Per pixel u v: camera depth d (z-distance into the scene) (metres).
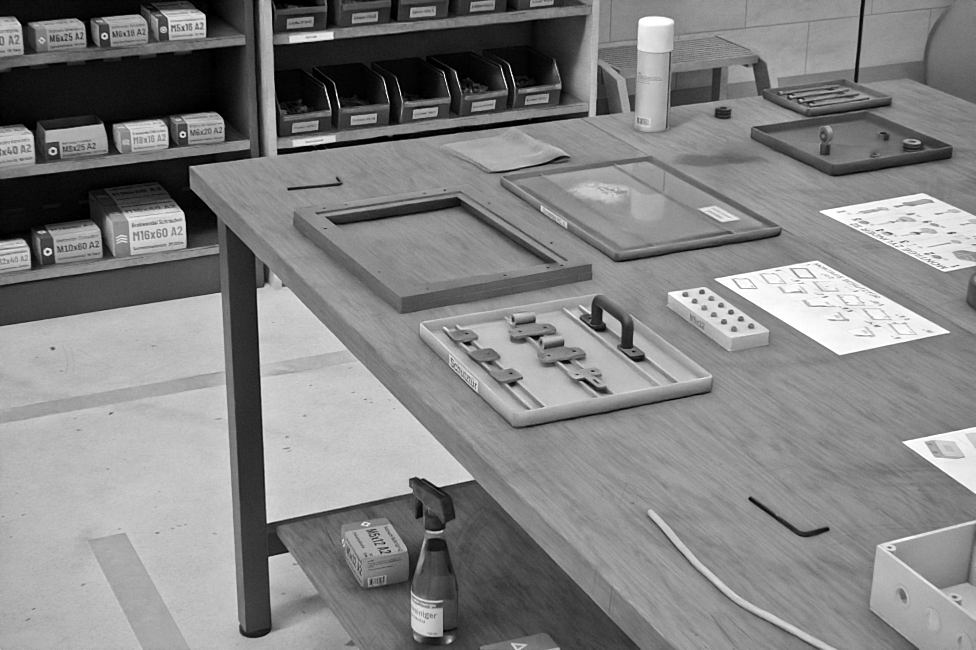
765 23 5.737
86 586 3.435
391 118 4.958
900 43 6.003
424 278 2.505
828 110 3.308
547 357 2.215
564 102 5.132
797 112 3.316
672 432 2.055
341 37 4.715
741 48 5.457
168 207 4.802
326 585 3.013
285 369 4.396
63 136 4.558
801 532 1.831
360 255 2.518
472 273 2.526
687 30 5.618
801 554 1.797
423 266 2.550
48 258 4.656
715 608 1.700
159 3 4.717
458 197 2.778
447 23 4.834
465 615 2.930
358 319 2.363
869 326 2.357
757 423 2.079
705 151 3.088
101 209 4.822
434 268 2.543
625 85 5.176
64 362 4.424
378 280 2.432
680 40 5.557
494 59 5.128
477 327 2.331
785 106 3.346
